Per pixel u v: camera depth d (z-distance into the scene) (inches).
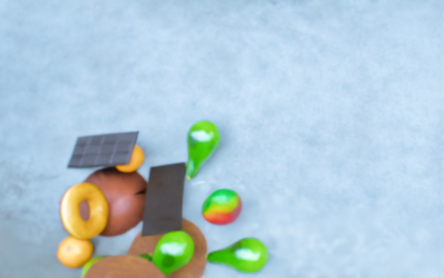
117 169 40.22
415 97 42.74
